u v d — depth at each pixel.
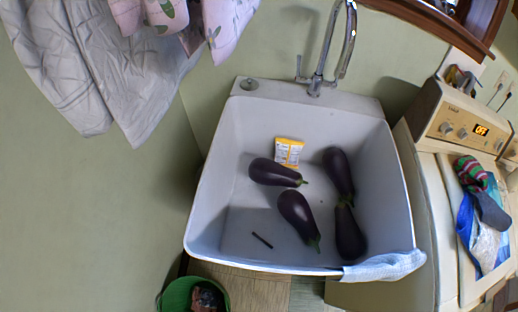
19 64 0.123
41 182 0.205
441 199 0.376
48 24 0.072
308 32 0.535
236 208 0.718
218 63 0.145
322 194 0.764
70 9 0.083
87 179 0.346
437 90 0.383
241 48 0.613
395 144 0.593
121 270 0.449
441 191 0.390
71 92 0.124
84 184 0.335
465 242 0.262
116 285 0.407
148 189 0.643
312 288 0.968
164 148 0.744
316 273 0.334
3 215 0.094
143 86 0.230
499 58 0.318
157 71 0.255
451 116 0.403
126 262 0.483
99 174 0.390
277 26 0.536
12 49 0.097
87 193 0.345
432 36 0.419
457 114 0.393
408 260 0.325
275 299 0.930
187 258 1.030
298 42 0.568
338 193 0.767
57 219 0.239
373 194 0.608
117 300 0.392
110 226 0.426
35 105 0.182
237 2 0.207
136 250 0.550
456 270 0.253
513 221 0.270
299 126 0.696
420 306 0.270
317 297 0.932
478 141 0.424
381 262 0.379
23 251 0.123
